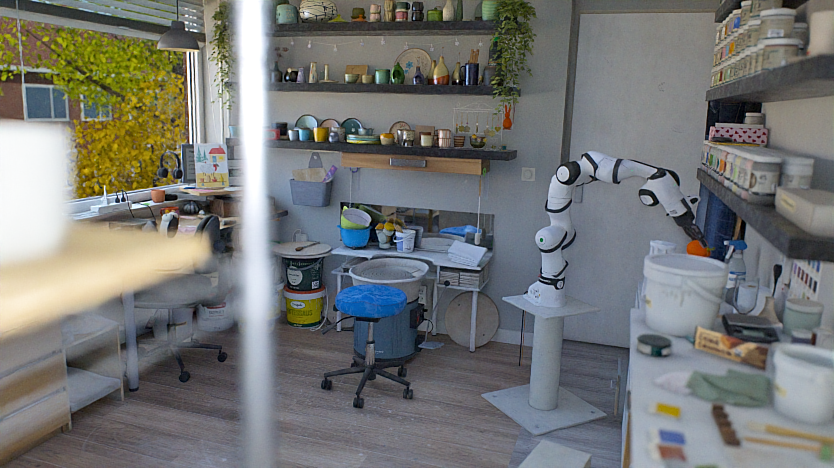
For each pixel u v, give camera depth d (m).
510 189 3.864
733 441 1.145
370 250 4.049
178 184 4.320
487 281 3.948
